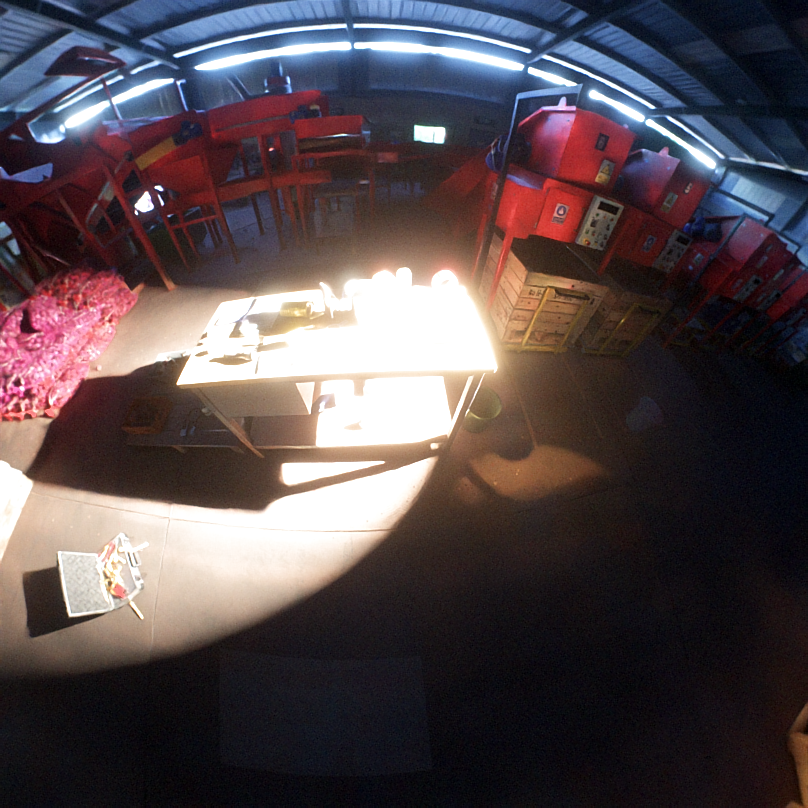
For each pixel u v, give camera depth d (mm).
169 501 1368
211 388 977
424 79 4973
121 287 2619
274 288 2832
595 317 2122
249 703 772
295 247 3543
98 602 790
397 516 1503
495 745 715
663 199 1229
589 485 1636
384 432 1592
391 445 1605
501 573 1312
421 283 2948
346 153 2430
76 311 2031
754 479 1597
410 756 690
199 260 3324
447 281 3017
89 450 1456
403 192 5969
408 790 572
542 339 2199
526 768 618
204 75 1846
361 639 1072
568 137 1021
